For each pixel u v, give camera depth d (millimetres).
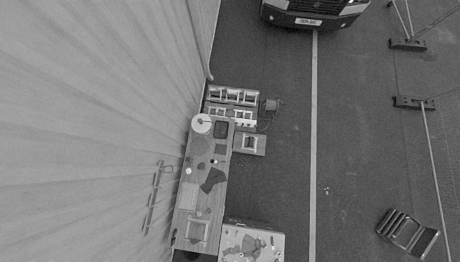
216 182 2179
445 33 3766
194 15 1970
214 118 2415
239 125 3138
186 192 2169
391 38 3656
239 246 2287
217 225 2075
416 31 3787
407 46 3570
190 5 1851
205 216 2101
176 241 2037
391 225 2682
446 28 3798
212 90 3127
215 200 2146
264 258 2257
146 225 1521
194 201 2142
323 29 3444
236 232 2337
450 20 3851
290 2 3033
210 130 2318
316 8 3077
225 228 2351
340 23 3303
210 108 3366
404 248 2484
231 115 3194
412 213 2875
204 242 2004
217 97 3289
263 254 2269
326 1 2931
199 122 1989
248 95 3102
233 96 3290
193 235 2051
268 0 3176
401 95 3279
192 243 1925
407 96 3259
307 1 2991
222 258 2263
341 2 2917
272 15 3375
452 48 3668
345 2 2912
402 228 2568
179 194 2168
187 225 2071
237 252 2276
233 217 2810
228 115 3195
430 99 3240
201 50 2569
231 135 2351
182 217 2101
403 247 2488
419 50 3625
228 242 2284
